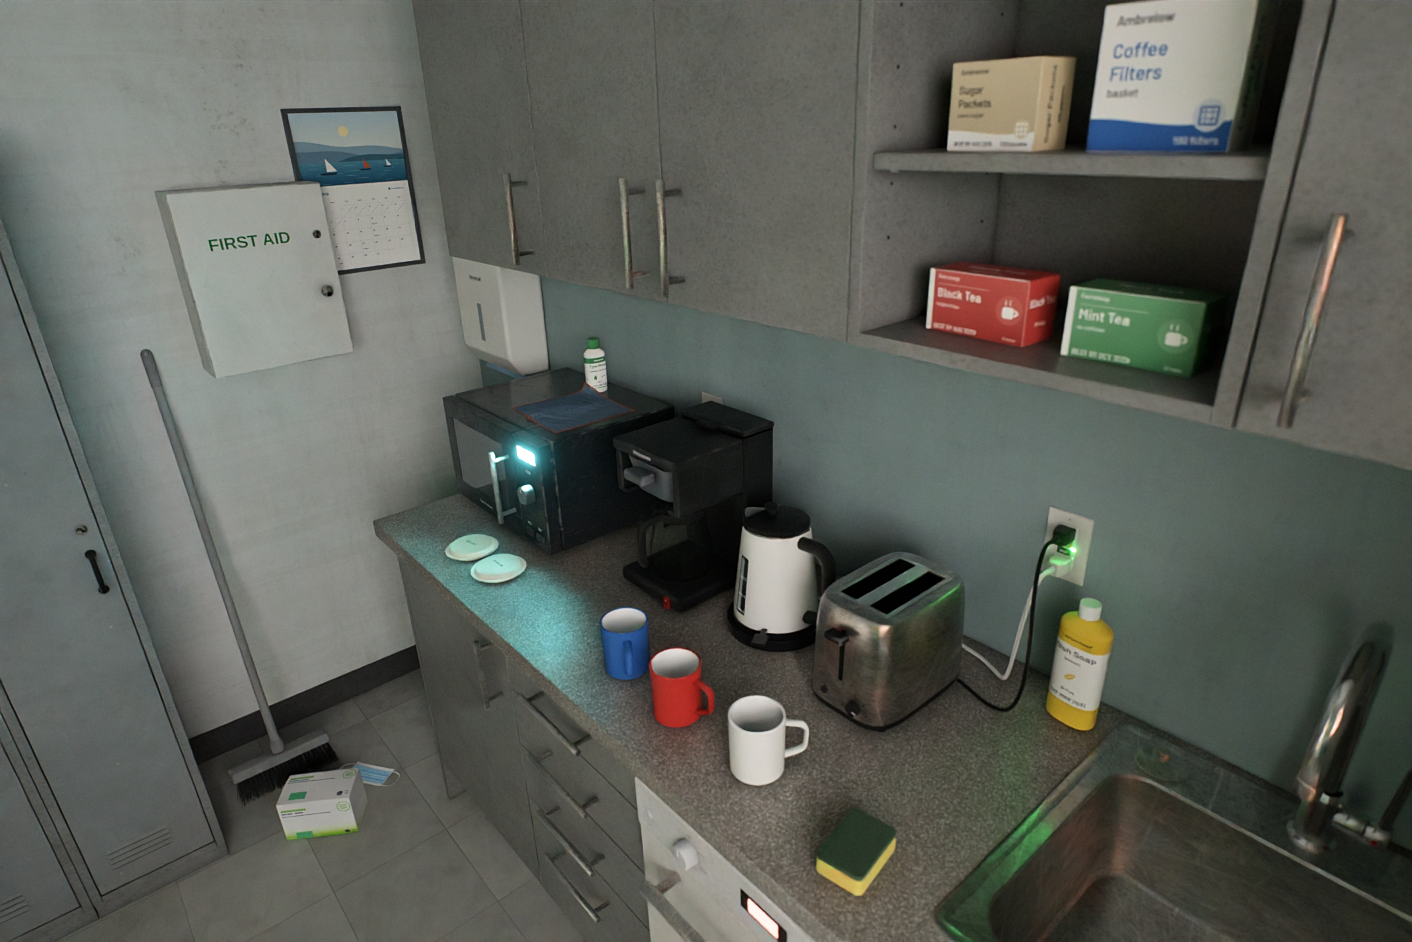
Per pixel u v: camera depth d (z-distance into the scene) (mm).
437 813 2288
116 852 1973
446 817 2274
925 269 1082
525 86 1449
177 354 2152
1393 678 969
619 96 1257
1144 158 732
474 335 2388
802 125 1003
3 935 1859
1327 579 995
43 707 1784
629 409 1823
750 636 1436
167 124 1997
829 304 1051
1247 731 1122
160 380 2116
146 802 1987
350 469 2546
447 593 1668
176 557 2291
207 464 2276
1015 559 1334
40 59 1812
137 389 2116
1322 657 1023
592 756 1427
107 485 2133
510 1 1410
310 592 2575
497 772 1894
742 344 1697
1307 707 1053
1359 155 608
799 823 1076
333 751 2454
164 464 2206
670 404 1850
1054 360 887
